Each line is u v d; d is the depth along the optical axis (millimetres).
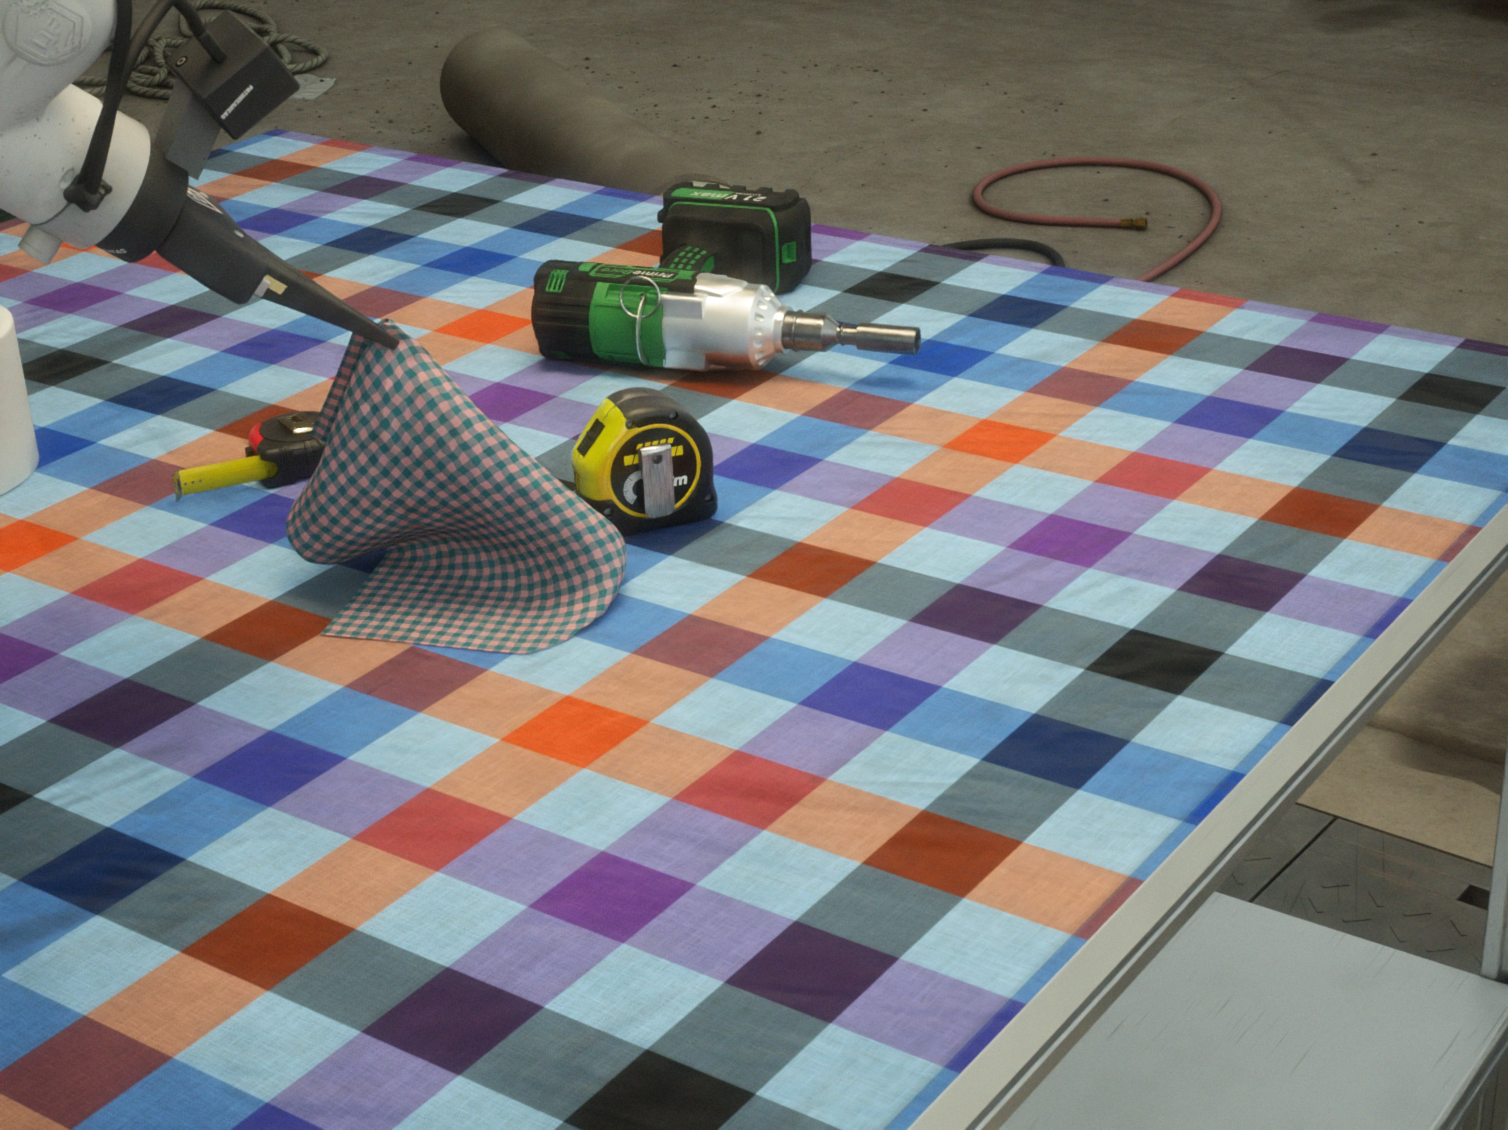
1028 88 5369
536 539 1445
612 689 1358
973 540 1517
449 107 5062
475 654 1403
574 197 2208
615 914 1155
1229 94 5261
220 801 1264
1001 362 1793
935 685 1348
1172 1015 1922
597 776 1273
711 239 1913
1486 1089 2005
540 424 1717
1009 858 1187
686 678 1367
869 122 5167
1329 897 2473
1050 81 5416
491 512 1441
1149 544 1502
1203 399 1712
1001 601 1439
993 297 1922
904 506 1567
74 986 1119
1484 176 4656
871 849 1199
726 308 1748
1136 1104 1824
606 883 1180
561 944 1135
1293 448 1628
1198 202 4576
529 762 1288
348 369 1459
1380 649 1388
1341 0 6014
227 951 1140
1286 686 1332
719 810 1237
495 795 1259
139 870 1207
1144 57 5578
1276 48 5607
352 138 5207
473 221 2154
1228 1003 1933
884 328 1734
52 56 1168
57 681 1392
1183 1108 1818
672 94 5438
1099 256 4314
